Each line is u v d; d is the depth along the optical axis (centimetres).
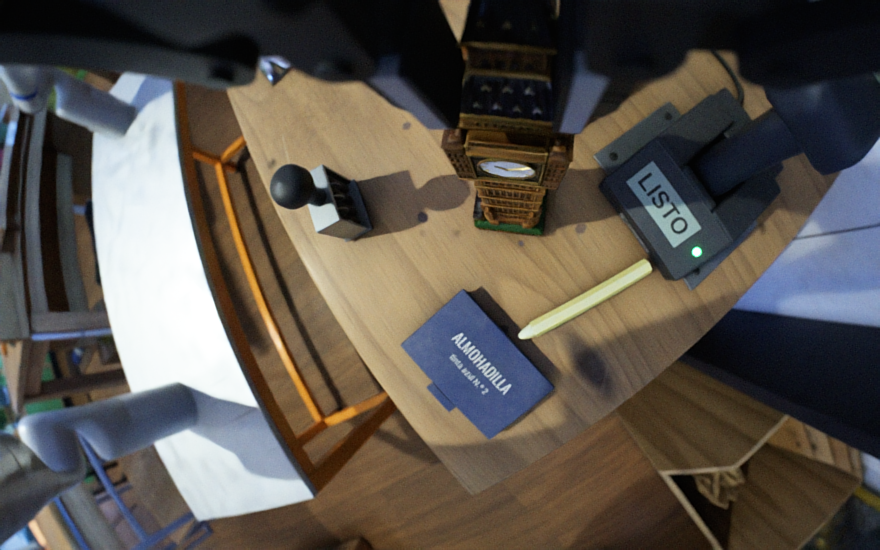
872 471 37.1
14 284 32.7
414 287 27.8
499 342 25.4
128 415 27.8
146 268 45.1
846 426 25.7
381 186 28.8
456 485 106.8
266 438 40.4
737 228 21.2
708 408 65.5
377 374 27.3
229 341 42.6
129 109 48.2
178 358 42.8
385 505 107.5
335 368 114.0
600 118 28.0
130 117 48.9
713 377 69.6
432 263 27.8
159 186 46.4
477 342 25.5
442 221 28.1
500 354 25.3
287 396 114.3
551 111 8.4
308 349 115.4
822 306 45.4
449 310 25.9
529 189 15.6
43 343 42.0
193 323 43.1
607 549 99.1
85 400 125.8
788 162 26.2
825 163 11.5
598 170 27.6
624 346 26.1
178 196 45.6
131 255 45.8
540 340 26.6
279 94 30.8
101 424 22.4
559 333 26.6
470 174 12.9
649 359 25.8
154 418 32.2
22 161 41.8
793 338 50.4
